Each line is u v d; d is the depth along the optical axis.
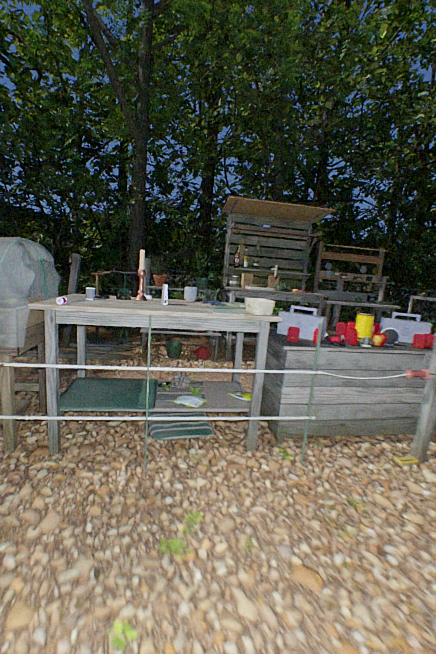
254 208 3.339
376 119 5.065
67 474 1.315
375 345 1.687
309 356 1.582
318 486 1.366
